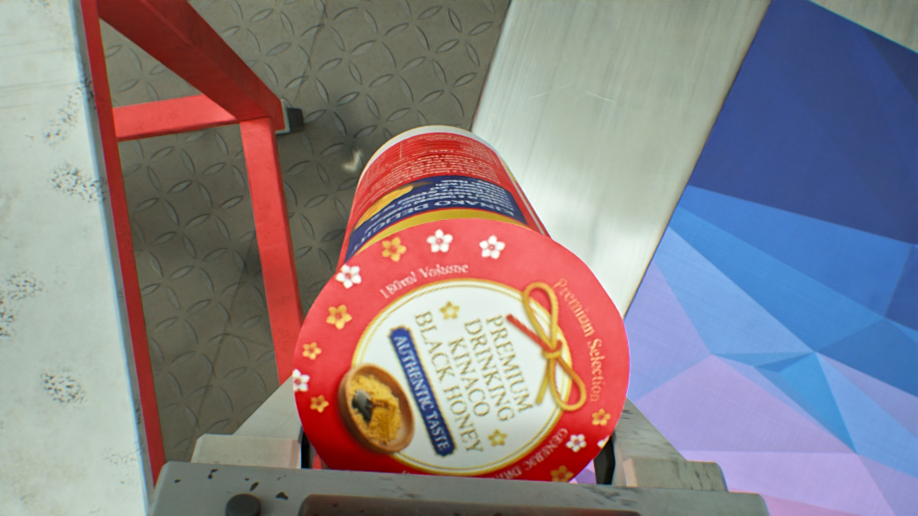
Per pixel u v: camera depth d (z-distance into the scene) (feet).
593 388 0.732
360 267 0.688
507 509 0.561
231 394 4.396
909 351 1.473
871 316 1.472
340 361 0.711
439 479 0.640
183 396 4.392
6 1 1.625
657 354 1.465
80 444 1.617
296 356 0.708
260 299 4.405
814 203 1.473
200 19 2.684
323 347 0.707
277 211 3.738
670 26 1.485
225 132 4.413
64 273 1.620
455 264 0.691
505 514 0.553
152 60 4.411
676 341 1.466
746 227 1.470
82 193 1.623
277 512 0.608
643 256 1.479
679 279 1.467
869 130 1.476
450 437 0.739
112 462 1.618
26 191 1.621
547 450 0.748
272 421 0.737
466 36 4.442
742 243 1.470
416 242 0.684
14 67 1.624
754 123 1.473
